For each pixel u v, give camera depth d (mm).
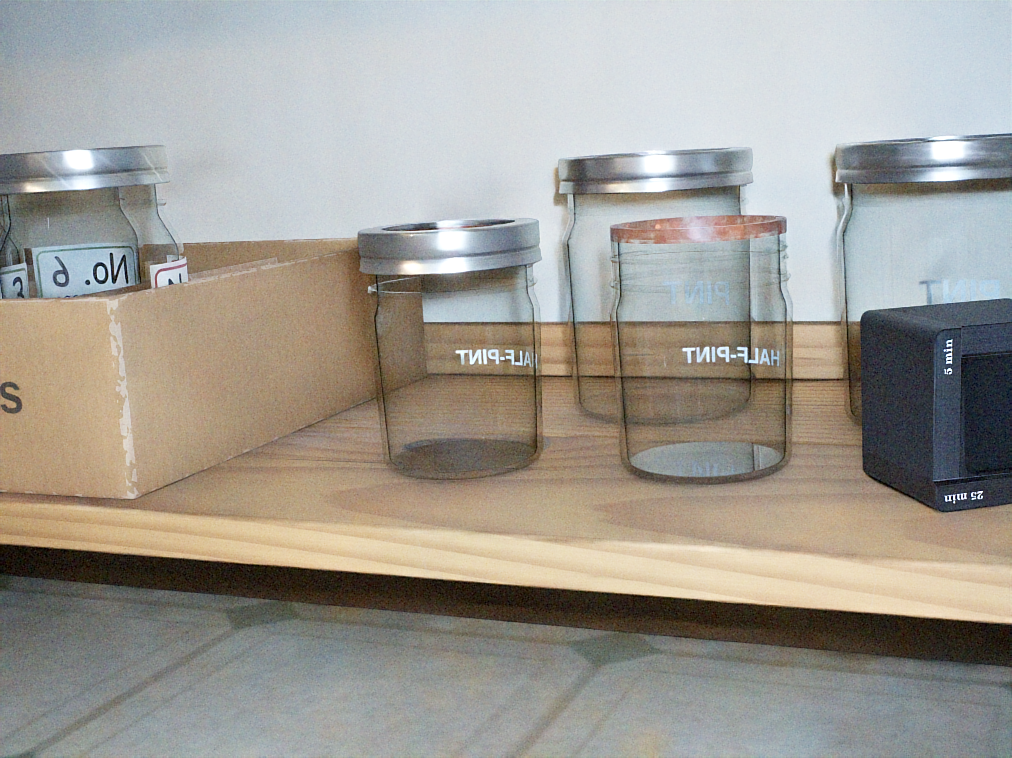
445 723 677
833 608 430
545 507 500
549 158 757
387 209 802
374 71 789
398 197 798
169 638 820
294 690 730
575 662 745
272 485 557
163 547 529
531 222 543
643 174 600
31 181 553
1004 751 611
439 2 766
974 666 706
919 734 633
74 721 706
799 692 688
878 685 690
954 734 631
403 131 789
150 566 911
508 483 538
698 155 600
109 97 865
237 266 774
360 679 739
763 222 502
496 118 765
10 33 887
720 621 759
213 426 596
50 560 945
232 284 608
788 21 694
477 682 726
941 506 461
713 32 710
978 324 457
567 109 748
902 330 474
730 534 453
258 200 836
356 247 715
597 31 734
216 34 826
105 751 668
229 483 565
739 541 445
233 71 826
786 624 744
